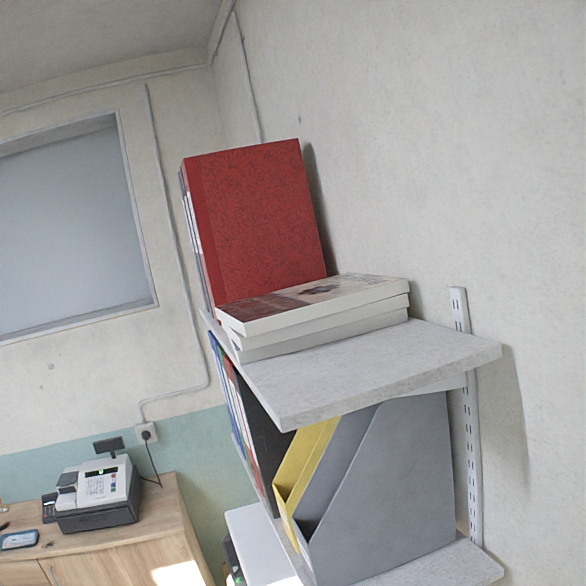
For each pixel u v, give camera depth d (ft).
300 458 2.929
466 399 2.250
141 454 6.832
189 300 6.770
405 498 2.310
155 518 5.662
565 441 1.634
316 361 2.221
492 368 2.067
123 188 7.254
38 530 5.515
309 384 1.943
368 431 2.212
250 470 3.865
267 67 4.129
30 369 6.316
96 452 6.283
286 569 3.411
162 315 6.744
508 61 1.473
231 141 6.411
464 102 1.797
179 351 6.849
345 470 2.540
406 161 2.376
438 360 1.878
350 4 2.405
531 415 1.835
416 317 2.686
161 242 6.649
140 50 6.040
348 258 3.464
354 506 2.238
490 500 2.244
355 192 3.071
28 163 6.813
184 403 6.931
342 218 3.389
